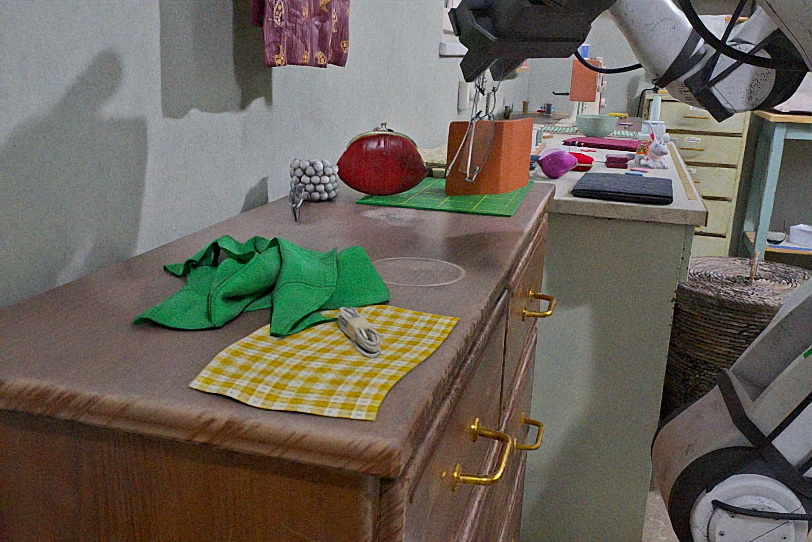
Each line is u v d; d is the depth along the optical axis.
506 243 0.890
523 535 1.617
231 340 0.569
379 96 1.565
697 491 0.802
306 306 0.602
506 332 0.915
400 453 0.432
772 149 3.253
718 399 0.870
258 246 0.769
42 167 0.674
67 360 0.524
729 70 0.884
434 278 0.743
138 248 0.823
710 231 3.452
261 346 0.556
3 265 0.644
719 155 3.360
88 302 0.639
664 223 1.376
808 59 0.469
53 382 0.490
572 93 2.796
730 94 0.901
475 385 0.714
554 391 1.515
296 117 1.180
